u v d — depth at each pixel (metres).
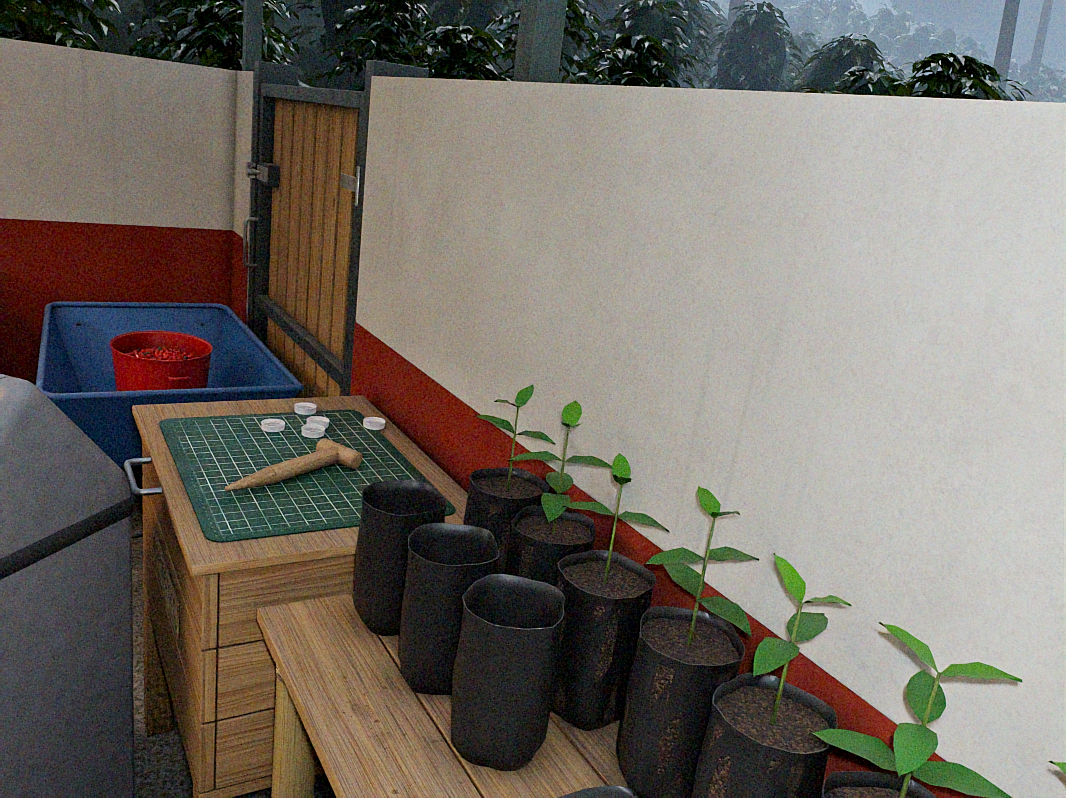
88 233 2.687
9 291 2.632
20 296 2.651
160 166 2.728
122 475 1.314
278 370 2.300
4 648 1.163
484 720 0.857
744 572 0.886
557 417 1.184
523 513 1.085
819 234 0.785
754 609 0.876
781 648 0.716
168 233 2.799
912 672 0.721
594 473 1.113
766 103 0.833
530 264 1.228
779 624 0.848
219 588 1.114
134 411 1.552
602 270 1.078
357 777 0.849
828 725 0.760
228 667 1.154
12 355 2.690
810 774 0.713
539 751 0.917
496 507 1.118
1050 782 0.627
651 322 0.999
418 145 1.547
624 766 0.870
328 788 1.664
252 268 2.693
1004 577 0.650
